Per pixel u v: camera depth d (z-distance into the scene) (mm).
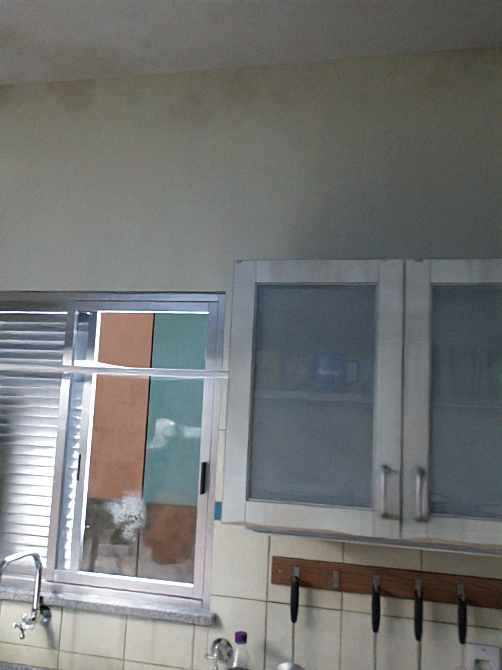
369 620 1587
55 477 1856
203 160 1862
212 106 1879
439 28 1643
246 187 1820
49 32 1743
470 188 1677
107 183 1923
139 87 1943
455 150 1700
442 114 1721
